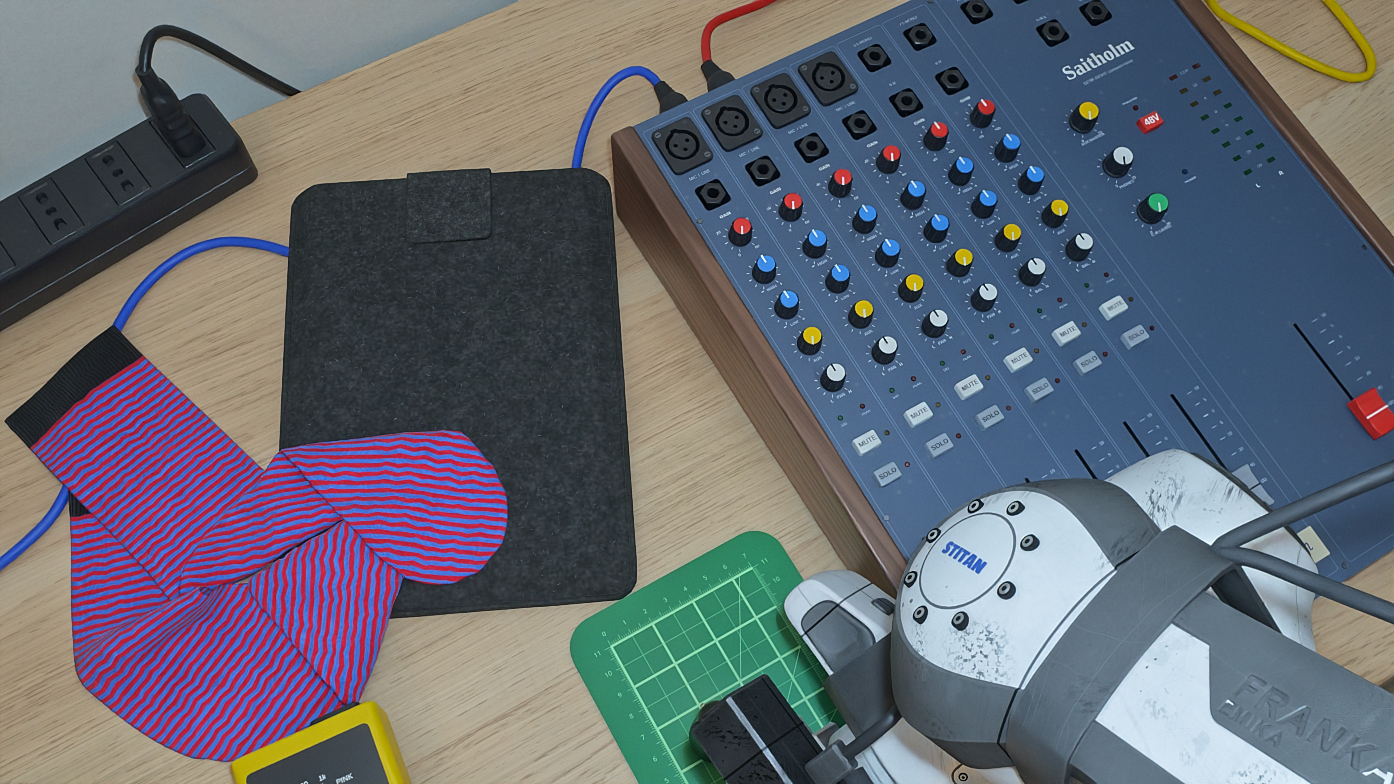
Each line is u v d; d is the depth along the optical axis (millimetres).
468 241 761
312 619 664
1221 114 746
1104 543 364
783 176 711
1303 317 703
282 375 730
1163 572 344
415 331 736
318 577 667
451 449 701
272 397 735
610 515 696
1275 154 739
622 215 773
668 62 846
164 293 764
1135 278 704
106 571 686
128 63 785
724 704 469
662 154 708
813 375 670
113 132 824
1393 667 678
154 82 715
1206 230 718
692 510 710
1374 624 688
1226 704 309
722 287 680
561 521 692
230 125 773
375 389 721
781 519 709
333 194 772
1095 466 663
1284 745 293
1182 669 323
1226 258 712
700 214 699
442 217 764
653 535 703
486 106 828
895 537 642
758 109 725
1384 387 691
